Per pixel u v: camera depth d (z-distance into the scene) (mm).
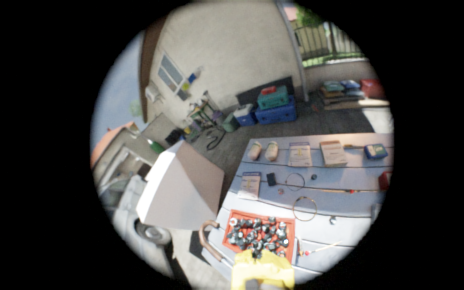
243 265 51
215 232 254
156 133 4006
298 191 234
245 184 326
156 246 552
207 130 3103
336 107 1007
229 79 1780
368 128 594
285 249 116
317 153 271
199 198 773
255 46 1090
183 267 538
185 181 710
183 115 3668
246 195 299
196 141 2983
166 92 2720
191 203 678
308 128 1132
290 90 1456
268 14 611
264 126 1660
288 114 1310
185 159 781
